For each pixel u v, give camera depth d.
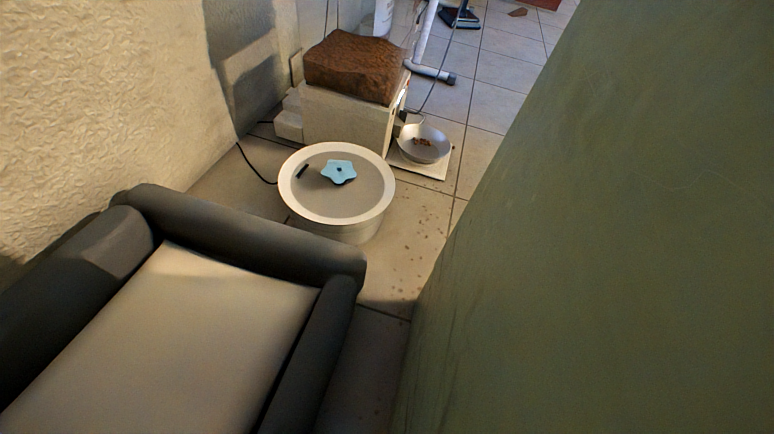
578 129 0.123
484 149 0.784
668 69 0.084
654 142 0.080
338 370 0.403
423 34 0.944
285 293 0.404
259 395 0.330
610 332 0.075
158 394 0.304
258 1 0.583
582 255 0.096
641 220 0.076
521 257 0.140
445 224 0.598
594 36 0.136
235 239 0.403
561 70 0.162
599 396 0.073
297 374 0.300
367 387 0.396
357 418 0.373
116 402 0.295
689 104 0.073
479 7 1.604
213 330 0.350
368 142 0.620
